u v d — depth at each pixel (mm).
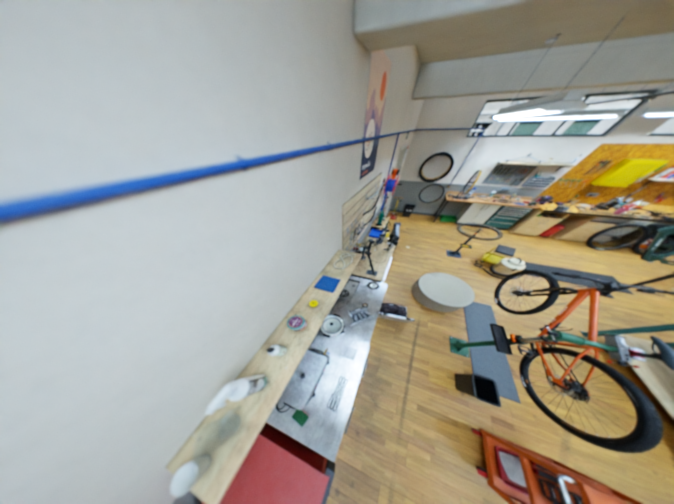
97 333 268
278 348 687
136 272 284
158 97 235
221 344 541
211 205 354
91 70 185
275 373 705
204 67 266
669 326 1507
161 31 217
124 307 286
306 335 832
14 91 156
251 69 327
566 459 1289
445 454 1321
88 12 173
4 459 230
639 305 2348
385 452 1336
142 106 226
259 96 360
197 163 305
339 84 596
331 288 1057
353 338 1299
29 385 226
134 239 267
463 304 2104
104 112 202
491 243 3644
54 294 218
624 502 732
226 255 433
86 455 316
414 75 1581
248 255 503
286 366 725
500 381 1685
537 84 1524
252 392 572
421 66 1653
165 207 287
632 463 1268
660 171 2733
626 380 900
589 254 3272
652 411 795
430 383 1687
